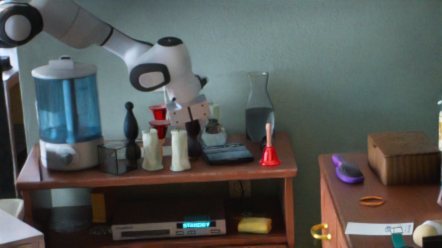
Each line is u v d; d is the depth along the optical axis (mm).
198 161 3589
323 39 3840
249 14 3793
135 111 3866
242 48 3827
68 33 3274
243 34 3813
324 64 3867
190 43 3808
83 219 3779
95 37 3328
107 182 3452
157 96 3856
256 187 3986
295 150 3955
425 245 2497
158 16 3771
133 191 3955
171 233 3578
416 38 3865
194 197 3980
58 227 3707
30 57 3780
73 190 3936
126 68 3817
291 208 3548
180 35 3797
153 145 3489
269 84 3874
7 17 3152
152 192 3962
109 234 3638
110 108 3856
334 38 3842
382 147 3113
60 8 3247
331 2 3803
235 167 3519
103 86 3830
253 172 3481
